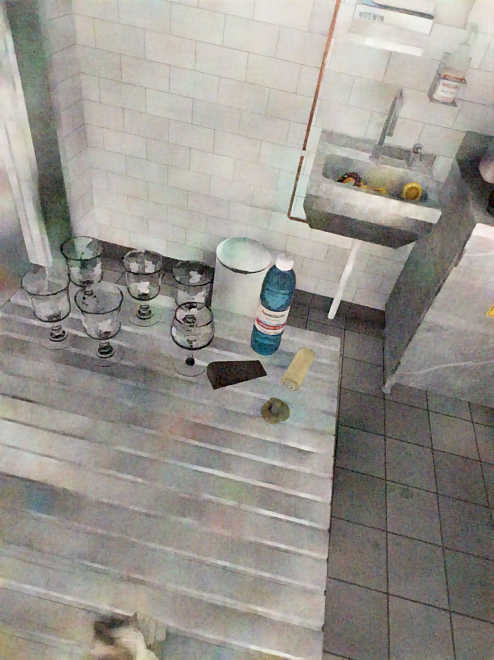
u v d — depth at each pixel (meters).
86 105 1.879
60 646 0.562
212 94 1.745
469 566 1.504
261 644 0.584
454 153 1.707
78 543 0.639
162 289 2.290
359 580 1.421
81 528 0.665
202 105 1.781
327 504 0.749
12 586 0.600
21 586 0.601
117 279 2.294
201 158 1.930
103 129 1.935
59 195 1.934
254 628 0.596
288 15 1.523
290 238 2.104
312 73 1.625
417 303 1.722
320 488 0.755
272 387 0.897
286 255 0.814
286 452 0.795
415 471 1.738
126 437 0.770
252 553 0.664
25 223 0.937
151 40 1.662
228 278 1.969
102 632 0.545
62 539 0.640
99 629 0.544
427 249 1.770
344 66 1.590
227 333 0.988
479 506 1.670
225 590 0.623
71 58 1.716
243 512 0.706
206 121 1.820
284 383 0.880
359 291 2.225
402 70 1.561
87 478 0.708
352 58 1.568
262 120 1.772
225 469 0.754
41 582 0.598
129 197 2.137
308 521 0.712
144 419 0.801
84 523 0.659
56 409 0.803
